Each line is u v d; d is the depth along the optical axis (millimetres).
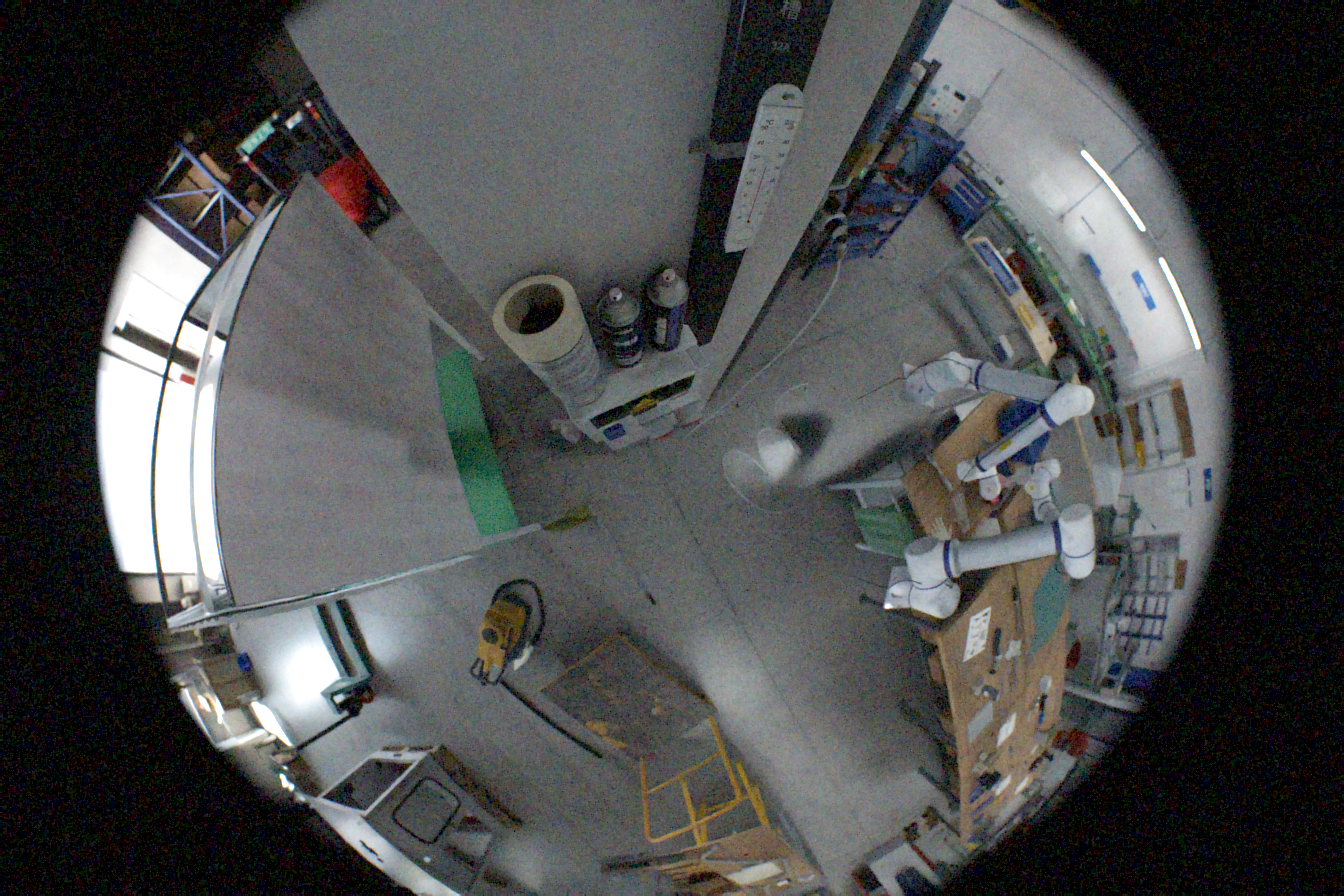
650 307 479
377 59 57
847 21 110
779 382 2164
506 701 1464
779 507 1937
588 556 1810
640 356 589
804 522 1915
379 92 80
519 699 1457
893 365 2263
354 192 1843
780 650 1671
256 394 313
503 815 956
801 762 1355
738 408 2100
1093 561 333
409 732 1219
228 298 483
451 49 81
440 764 1077
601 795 1226
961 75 1443
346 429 595
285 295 418
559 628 1668
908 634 1676
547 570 1770
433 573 1694
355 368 702
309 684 1122
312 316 524
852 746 1377
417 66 80
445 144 151
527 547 1801
